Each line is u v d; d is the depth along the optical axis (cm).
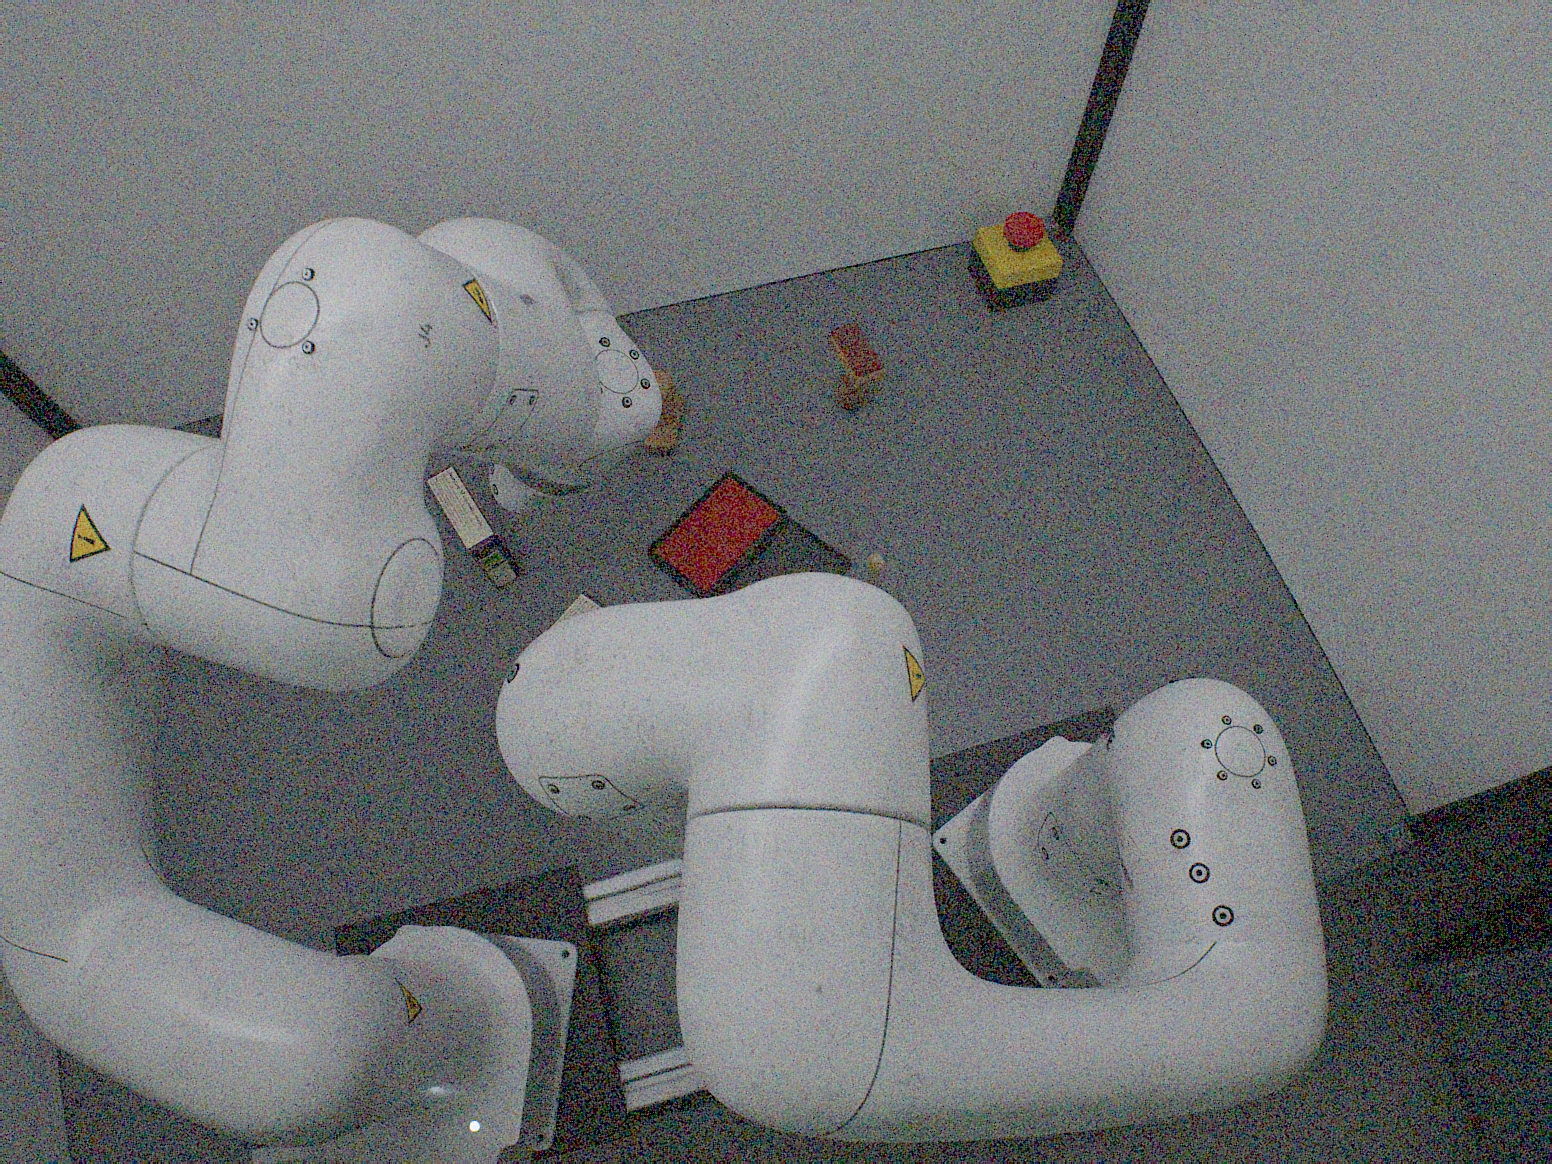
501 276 38.1
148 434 28.8
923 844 25.4
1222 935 30.8
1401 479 57.2
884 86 71.7
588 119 66.8
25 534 26.9
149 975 29.7
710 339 85.2
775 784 24.3
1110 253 85.8
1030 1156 110.5
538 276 39.5
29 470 27.8
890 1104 21.7
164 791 64.2
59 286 63.1
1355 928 123.3
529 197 71.5
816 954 22.2
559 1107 51.7
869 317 86.5
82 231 60.0
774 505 74.9
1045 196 88.6
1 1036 49.3
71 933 30.0
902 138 77.2
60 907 30.0
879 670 26.4
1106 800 38.8
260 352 25.4
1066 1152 110.6
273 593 25.7
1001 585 72.6
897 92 72.6
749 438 79.6
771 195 78.8
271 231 66.3
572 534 74.9
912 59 70.1
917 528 75.2
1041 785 53.2
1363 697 66.0
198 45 51.8
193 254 65.5
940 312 86.8
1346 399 60.4
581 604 64.0
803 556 73.5
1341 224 56.3
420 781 64.9
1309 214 58.9
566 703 28.6
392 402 26.5
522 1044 46.9
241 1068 28.3
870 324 86.1
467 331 29.2
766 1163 110.5
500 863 62.2
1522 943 94.7
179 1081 28.3
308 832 63.0
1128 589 72.4
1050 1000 26.5
